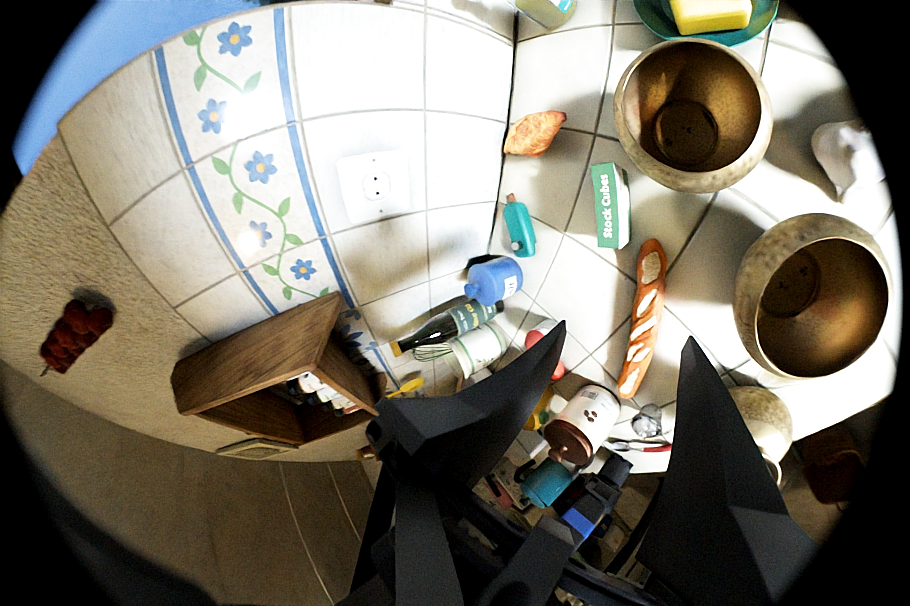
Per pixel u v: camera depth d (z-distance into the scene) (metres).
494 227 0.383
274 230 0.178
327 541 0.503
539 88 0.153
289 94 0.090
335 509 0.829
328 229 0.223
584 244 0.224
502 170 0.310
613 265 0.194
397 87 0.138
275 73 0.065
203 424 0.245
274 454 0.549
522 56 0.132
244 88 0.057
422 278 0.380
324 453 0.976
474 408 0.054
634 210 0.142
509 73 0.162
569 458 0.205
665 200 0.105
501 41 0.118
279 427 0.292
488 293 0.344
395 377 0.617
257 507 0.336
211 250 0.132
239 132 0.084
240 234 0.150
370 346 0.433
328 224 0.218
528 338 0.321
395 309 0.397
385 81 0.127
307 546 0.365
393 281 0.345
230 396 0.140
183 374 0.131
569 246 0.247
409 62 0.118
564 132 0.168
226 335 0.201
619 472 0.184
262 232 0.169
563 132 0.169
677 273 0.117
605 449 0.250
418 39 0.097
